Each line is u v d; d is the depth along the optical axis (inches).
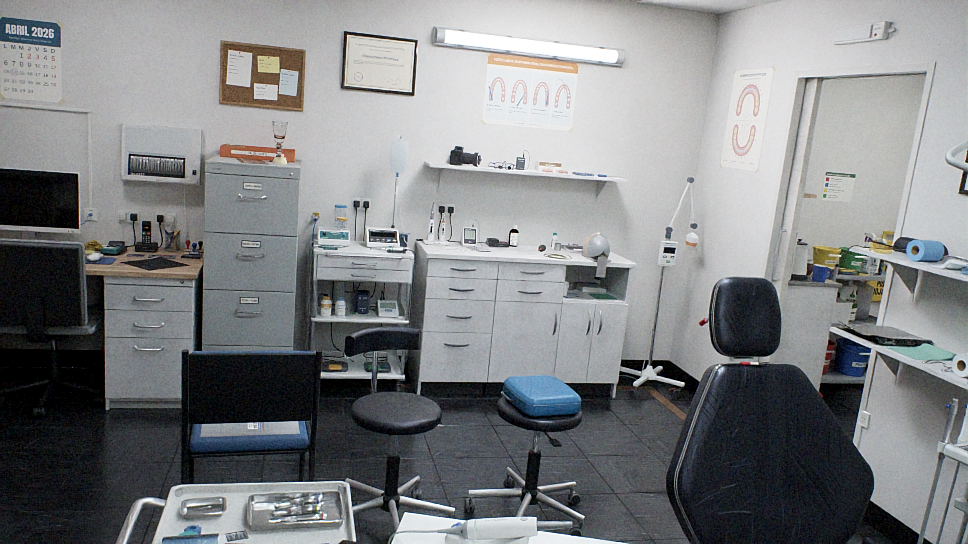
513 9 182.49
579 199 196.63
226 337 159.14
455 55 181.71
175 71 168.66
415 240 189.13
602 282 200.20
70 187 161.89
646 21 190.56
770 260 170.39
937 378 124.20
